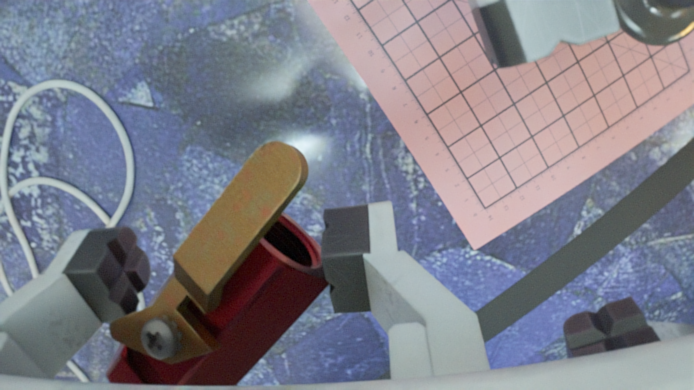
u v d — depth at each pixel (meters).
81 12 0.246
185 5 0.246
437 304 0.066
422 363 0.058
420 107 0.262
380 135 0.271
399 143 0.272
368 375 0.331
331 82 0.260
